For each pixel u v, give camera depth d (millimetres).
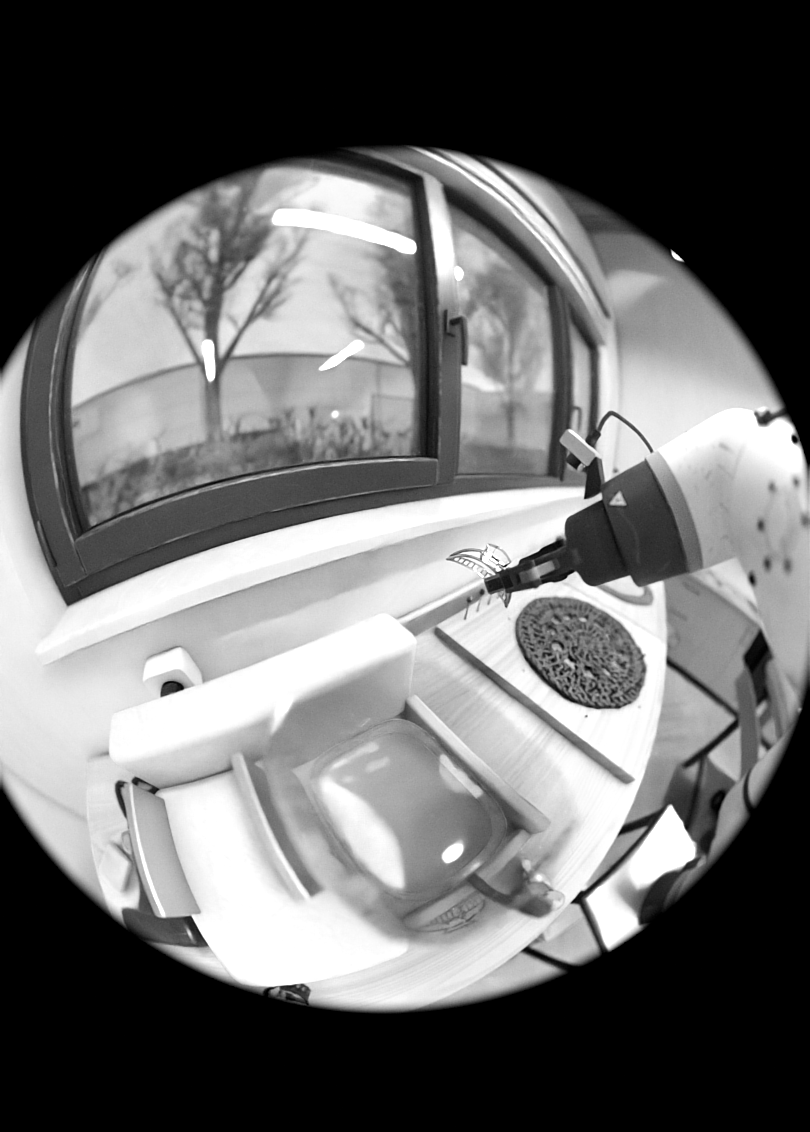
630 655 393
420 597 559
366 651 193
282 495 351
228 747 135
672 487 79
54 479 104
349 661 184
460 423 505
